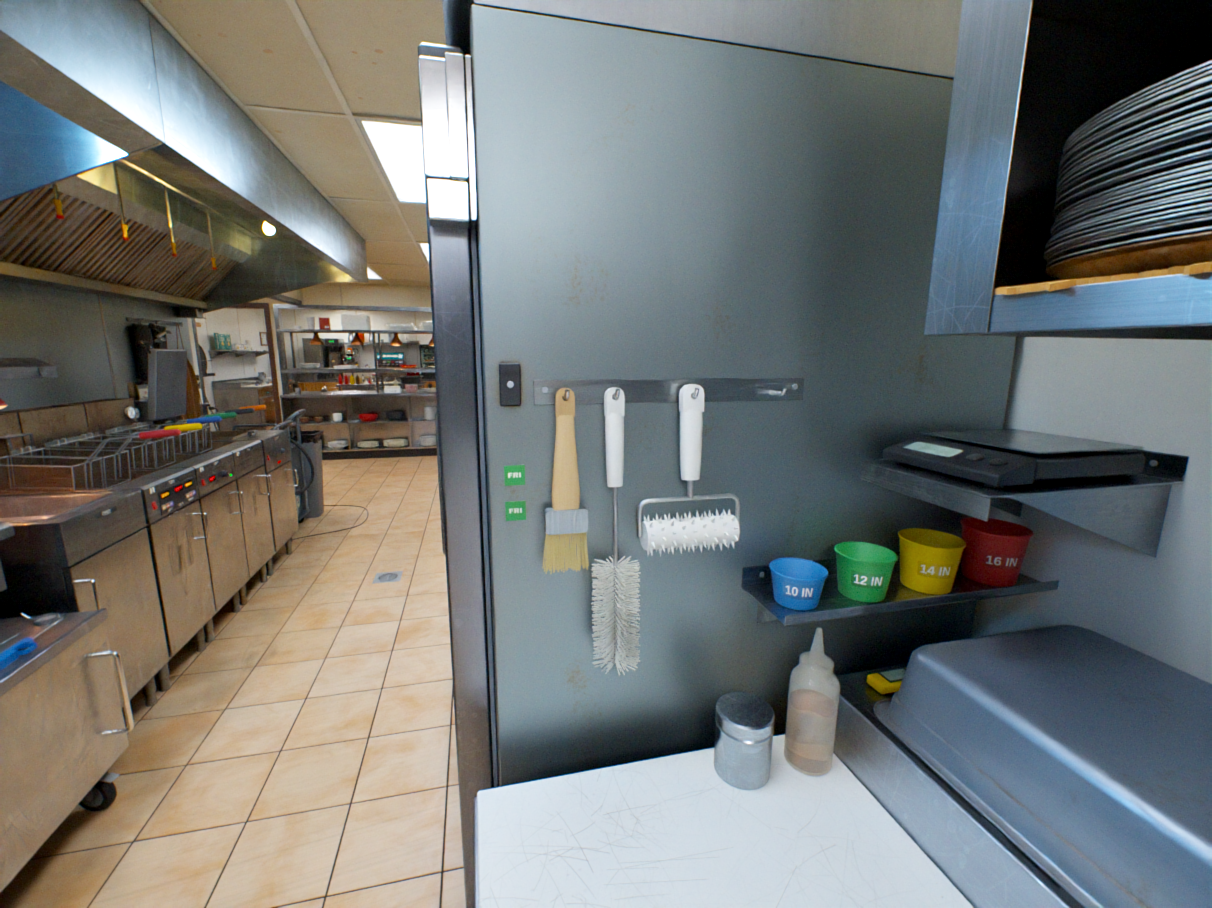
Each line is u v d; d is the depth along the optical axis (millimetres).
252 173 2065
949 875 531
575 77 561
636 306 624
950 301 419
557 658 687
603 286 610
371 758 1868
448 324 625
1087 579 709
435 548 3899
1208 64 272
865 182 663
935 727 578
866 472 712
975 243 396
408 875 1447
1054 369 739
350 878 1437
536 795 629
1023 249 450
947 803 543
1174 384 611
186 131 1582
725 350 661
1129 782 420
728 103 604
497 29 536
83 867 1459
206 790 1725
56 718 1418
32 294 2646
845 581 698
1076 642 628
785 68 612
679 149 601
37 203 2261
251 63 1684
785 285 664
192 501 2399
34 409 2473
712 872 535
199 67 1675
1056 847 452
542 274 592
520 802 619
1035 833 469
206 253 3613
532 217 578
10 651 1348
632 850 559
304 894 1393
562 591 670
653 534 632
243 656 2494
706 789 639
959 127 405
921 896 511
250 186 2041
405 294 7183
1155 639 638
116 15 1275
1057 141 437
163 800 1684
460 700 719
